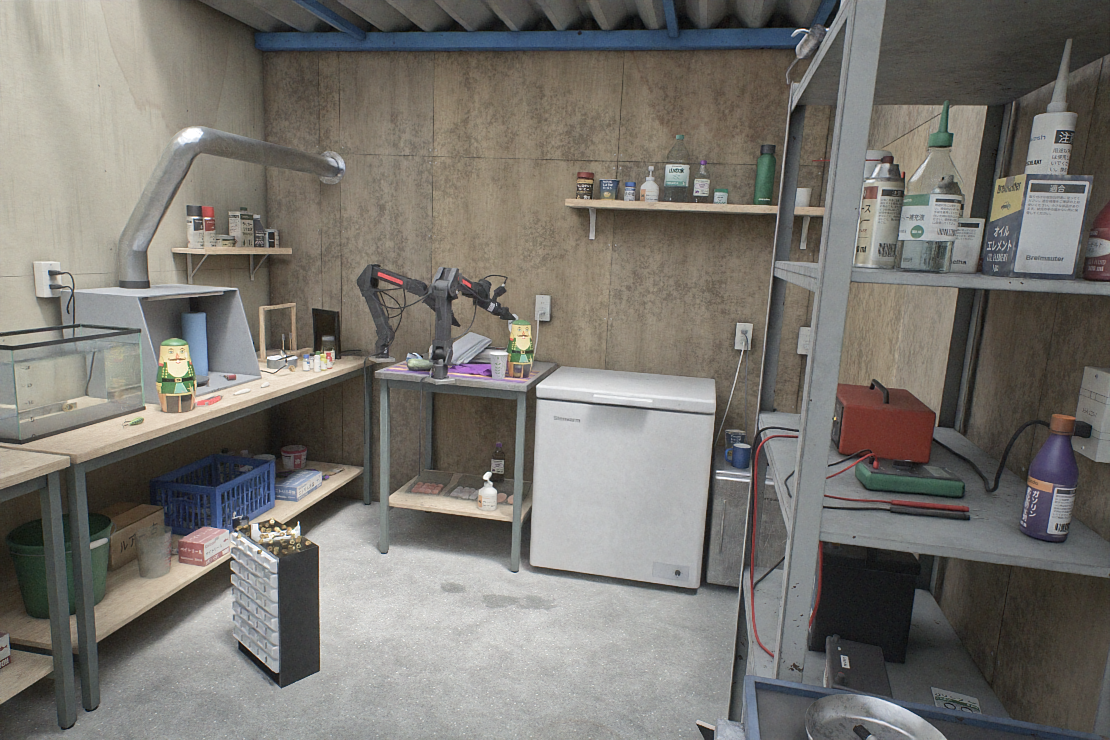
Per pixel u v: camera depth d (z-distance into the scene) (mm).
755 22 2940
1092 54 1060
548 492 3012
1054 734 818
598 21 3070
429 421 3631
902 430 1245
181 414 2402
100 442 2060
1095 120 1108
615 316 3400
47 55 2442
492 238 3461
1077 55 1067
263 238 3505
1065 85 945
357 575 3010
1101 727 895
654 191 3152
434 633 2600
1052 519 925
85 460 1978
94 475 2769
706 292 3293
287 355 3369
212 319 3023
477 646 2531
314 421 3835
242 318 2993
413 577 3016
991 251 933
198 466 3099
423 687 2289
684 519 2908
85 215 2633
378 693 2249
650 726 2157
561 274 3420
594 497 2973
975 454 1341
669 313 3344
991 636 1312
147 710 2128
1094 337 1054
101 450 2028
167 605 2711
